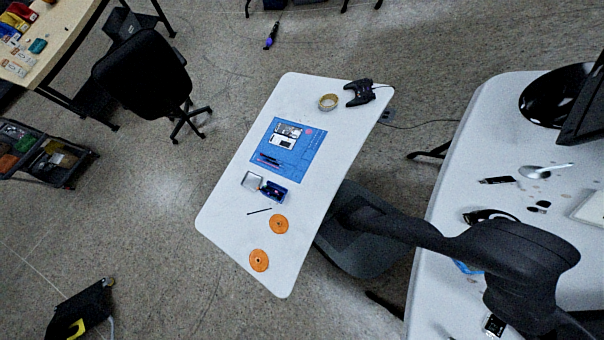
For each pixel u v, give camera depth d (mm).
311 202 956
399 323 1212
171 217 1855
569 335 611
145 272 1740
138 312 1644
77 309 1643
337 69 1883
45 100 3135
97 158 2440
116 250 1904
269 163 1091
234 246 990
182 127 2236
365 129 1009
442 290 761
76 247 2047
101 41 3308
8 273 2155
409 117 1559
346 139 1017
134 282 1739
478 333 720
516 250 448
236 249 982
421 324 748
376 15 1956
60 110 2968
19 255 2202
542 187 799
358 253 1103
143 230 1895
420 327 746
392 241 1087
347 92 1109
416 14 1841
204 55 2543
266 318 1371
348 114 1062
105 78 1162
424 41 1738
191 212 1809
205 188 1856
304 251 894
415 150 1471
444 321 740
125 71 1182
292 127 1122
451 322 736
